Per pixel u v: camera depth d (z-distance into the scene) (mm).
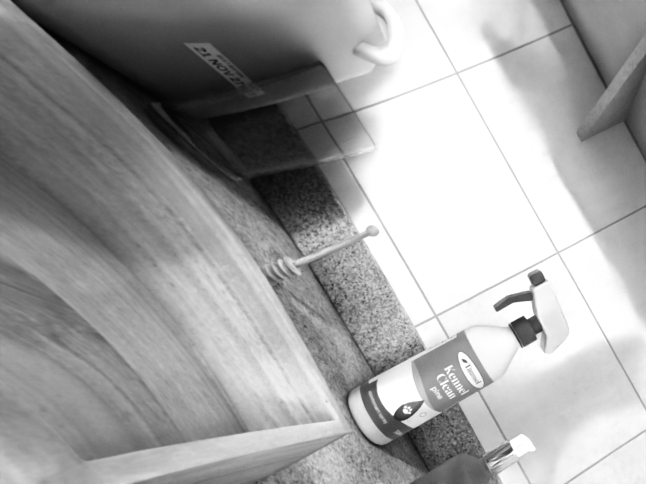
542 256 638
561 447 616
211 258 285
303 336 431
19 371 212
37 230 262
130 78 482
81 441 208
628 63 551
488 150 639
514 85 656
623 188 671
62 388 215
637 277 661
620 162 675
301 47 489
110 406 222
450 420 570
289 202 563
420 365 449
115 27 444
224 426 259
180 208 288
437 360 450
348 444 396
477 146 637
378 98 619
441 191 621
